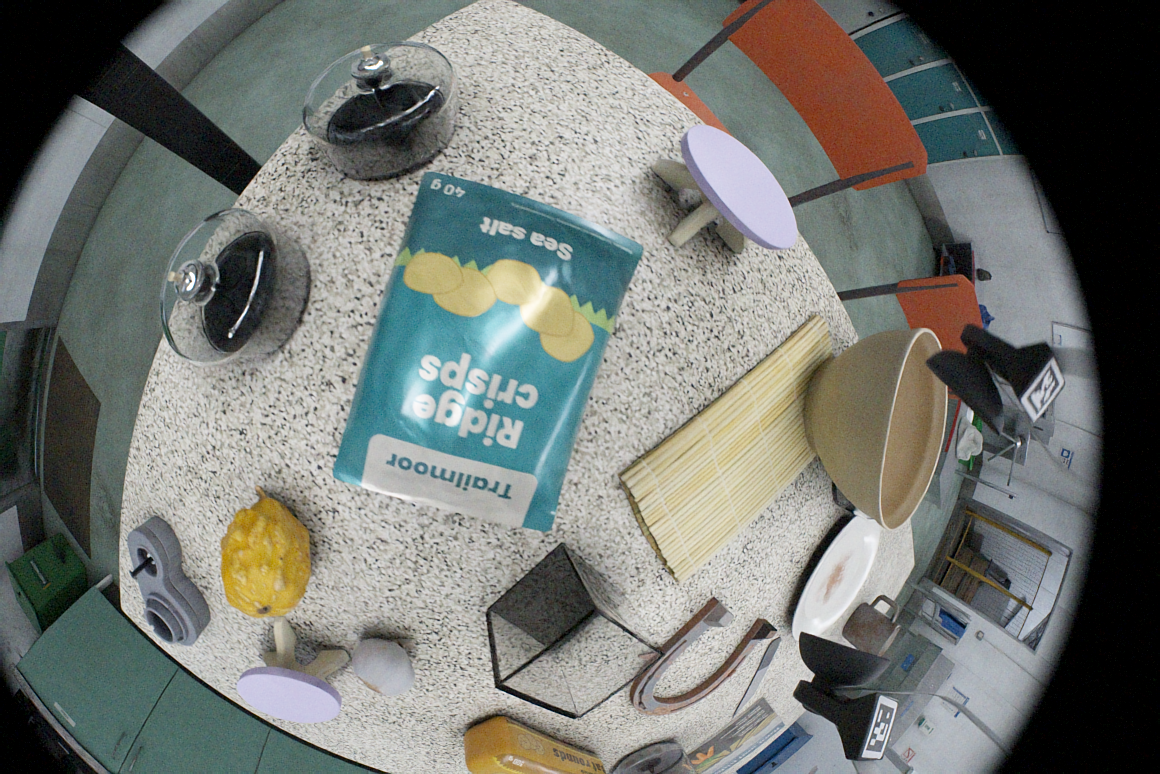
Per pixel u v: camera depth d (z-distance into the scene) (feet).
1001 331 2.962
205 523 0.644
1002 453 4.213
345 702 0.837
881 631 1.061
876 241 3.487
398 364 0.536
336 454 0.675
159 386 0.545
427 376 0.546
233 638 0.725
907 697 4.615
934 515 6.253
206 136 0.398
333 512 0.701
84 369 1.977
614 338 0.717
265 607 0.515
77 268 1.521
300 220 0.543
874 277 3.622
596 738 1.067
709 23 2.153
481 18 0.443
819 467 0.928
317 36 1.625
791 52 0.623
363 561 0.738
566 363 0.584
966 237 2.635
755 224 0.519
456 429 0.574
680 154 0.631
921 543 6.344
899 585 1.470
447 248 0.516
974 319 0.837
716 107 2.654
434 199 0.516
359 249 0.587
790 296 0.768
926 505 5.792
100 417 2.209
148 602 0.540
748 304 0.751
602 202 0.641
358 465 0.613
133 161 1.398
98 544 2.466
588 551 0.826
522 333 0.548
